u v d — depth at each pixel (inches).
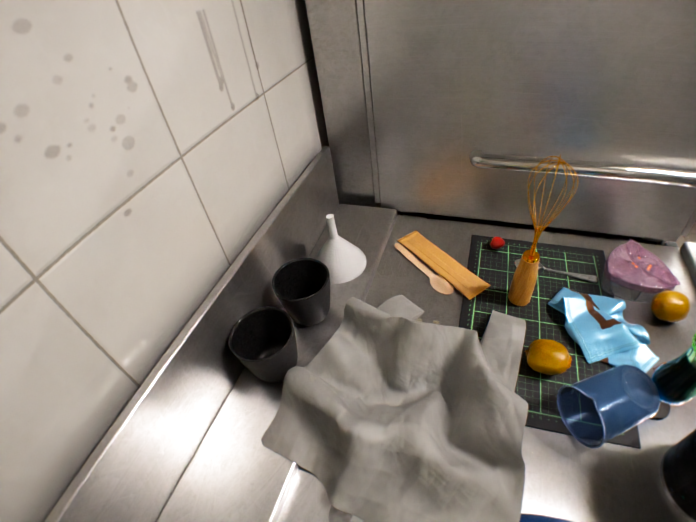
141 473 14.49
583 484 14.87
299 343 22.07
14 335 10.42
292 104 24.98
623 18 17.50
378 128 27.03
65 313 12.02
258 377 19.59
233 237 20.80
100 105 12.25
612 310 20.38
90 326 13.00
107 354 13.81
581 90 20.63
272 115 22.85
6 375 10.25
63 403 12.16
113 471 13.10
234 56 18.62
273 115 22.95
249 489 16.16
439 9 20.50
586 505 14.23
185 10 15.07
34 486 11.17
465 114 24.13
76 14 10.82
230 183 19.89
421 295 24.50
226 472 16.85
